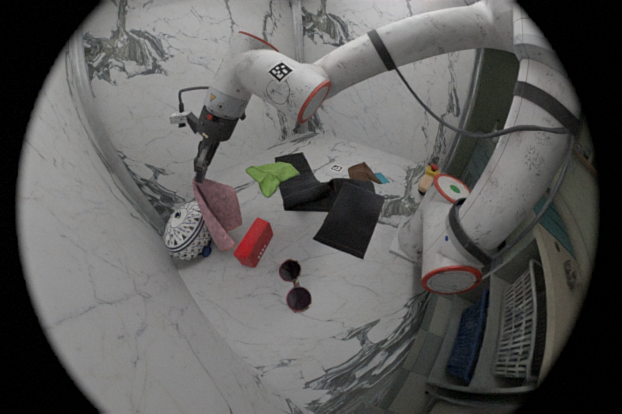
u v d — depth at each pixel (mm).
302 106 188
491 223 125
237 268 421
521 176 75
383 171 712
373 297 350
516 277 391
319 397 195
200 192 369
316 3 436
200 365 136
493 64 523
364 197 557
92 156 165
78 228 74
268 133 874
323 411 168
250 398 134
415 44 130
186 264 424
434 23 89
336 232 491
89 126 157
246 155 821
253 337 294
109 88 175
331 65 209
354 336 290
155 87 319
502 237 117
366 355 255
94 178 158
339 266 417
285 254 451
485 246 140
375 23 409
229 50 160
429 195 313
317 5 444
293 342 289
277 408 139
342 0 376
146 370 55
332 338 292
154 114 368
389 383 197
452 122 514
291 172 716
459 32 77
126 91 236
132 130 323
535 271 254
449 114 502
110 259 124
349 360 252
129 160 355
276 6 427
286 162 791
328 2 410
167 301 215
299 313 337
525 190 74
